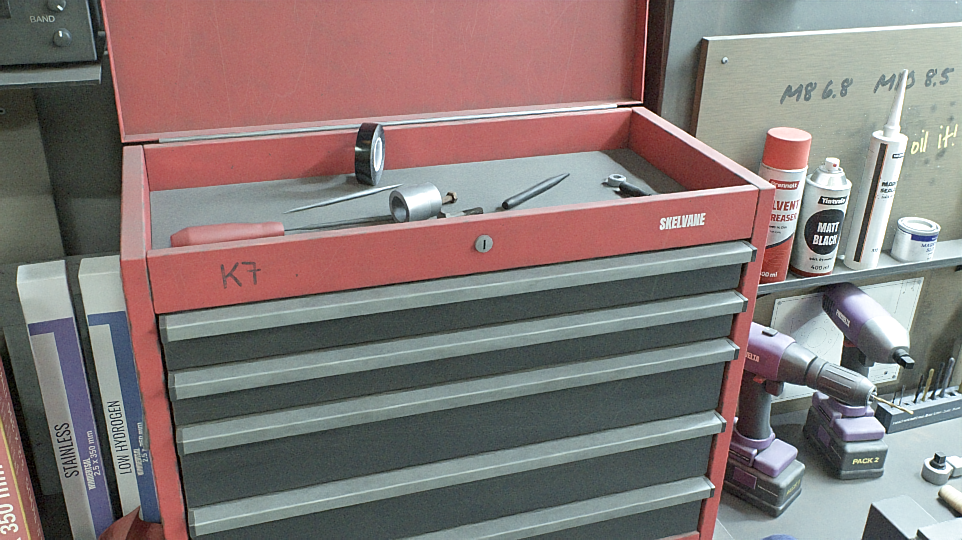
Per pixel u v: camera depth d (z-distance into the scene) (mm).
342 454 956
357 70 1130
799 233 1410
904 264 1456
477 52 1170
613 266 938
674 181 1134
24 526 1010
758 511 1400
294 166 1109
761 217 991
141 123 1072
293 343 881
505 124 1172
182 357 851
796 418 1618
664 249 978
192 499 922
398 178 1122
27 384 1184
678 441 1104
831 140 1398
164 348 842
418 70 1154
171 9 1041
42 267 1031
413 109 1169
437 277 896
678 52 1270
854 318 1416
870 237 1430
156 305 818
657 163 1174
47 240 1251
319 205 1035
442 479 986
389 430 962
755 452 1388
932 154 1474
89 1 1031
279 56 1095
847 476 1463
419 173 1139
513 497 1059
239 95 1096
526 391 970
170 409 897
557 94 1223
